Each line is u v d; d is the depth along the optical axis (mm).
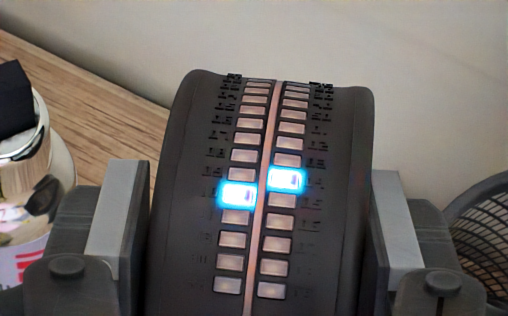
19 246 238
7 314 158
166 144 186
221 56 343
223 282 179
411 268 166
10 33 392
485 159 326
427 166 343
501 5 269
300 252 178
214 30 333
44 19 373
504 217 347
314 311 179
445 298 157
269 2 309
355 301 178
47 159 227
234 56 340
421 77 307
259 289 179
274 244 179
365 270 182
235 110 192
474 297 158
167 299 180
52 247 175
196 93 195
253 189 182
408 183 356
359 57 312
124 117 365
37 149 217
